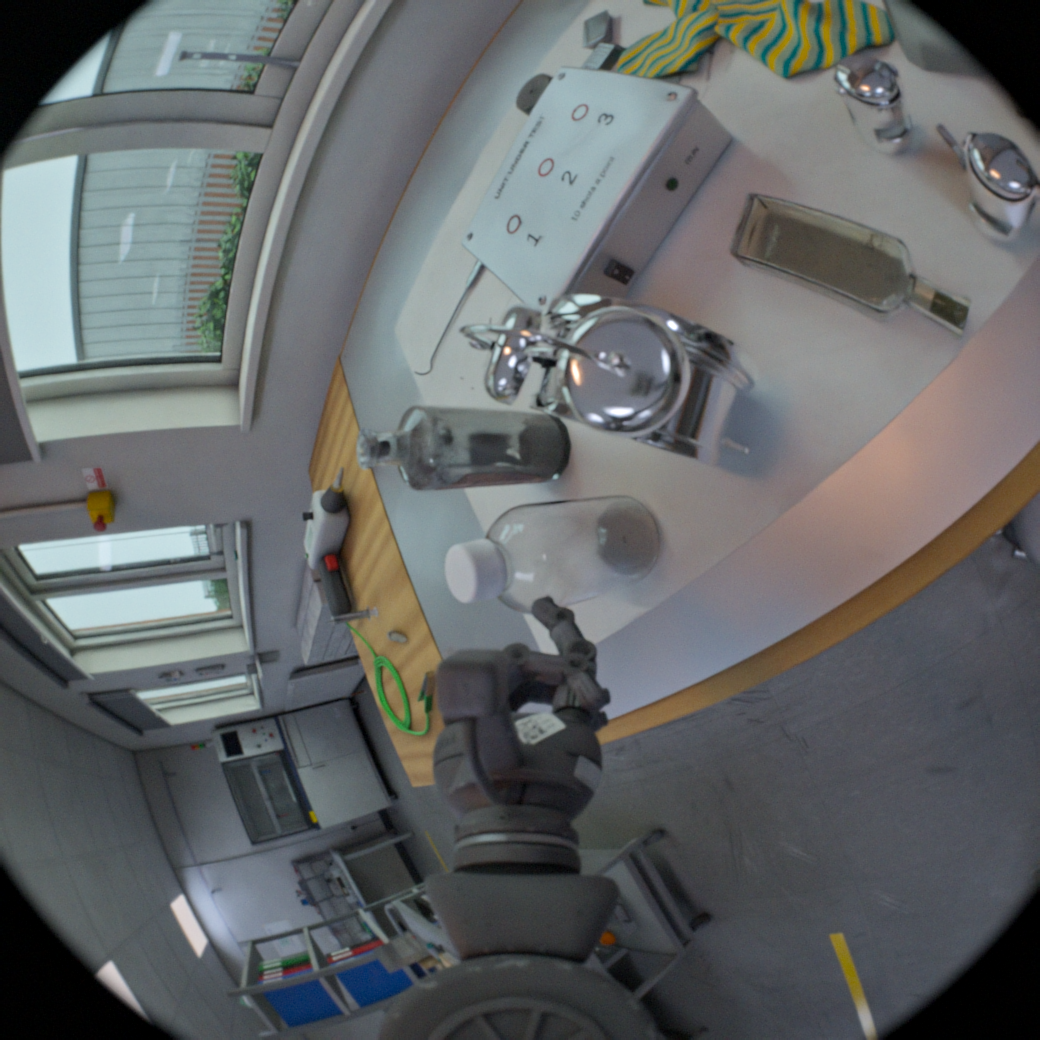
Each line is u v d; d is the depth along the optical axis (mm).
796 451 205
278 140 484
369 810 3135
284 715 3272
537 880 80
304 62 372
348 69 344
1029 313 87
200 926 1888
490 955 65
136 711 1847
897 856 586
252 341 672
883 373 161
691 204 225
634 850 1148
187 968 1095
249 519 1126
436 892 76
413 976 1129
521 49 313
